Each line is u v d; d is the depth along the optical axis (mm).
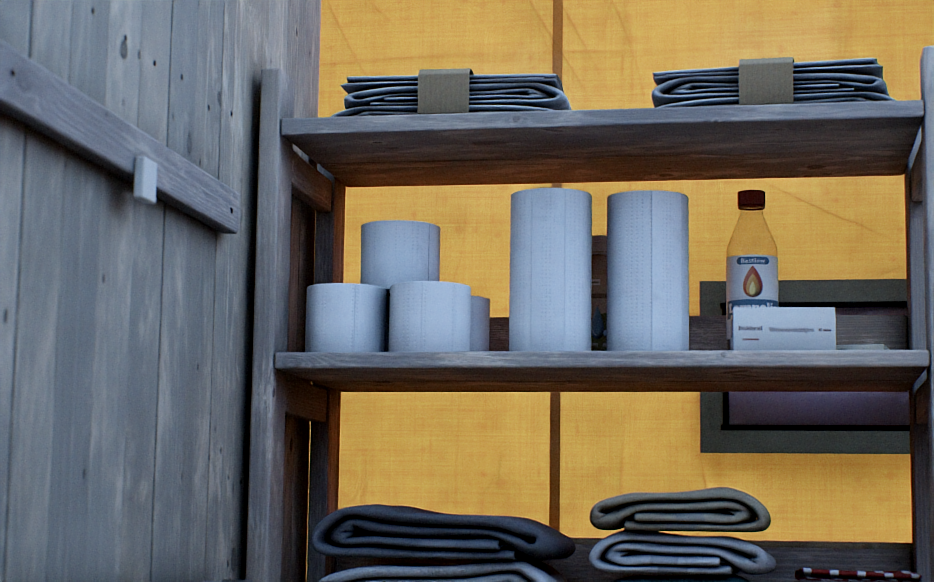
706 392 2658
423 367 2305
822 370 2257
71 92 1725
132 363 1950
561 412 2697
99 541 1850
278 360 2341
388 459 2733
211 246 2228
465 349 2372
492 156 2506
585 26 2777
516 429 2710
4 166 1630
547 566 2486
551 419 2698
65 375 1764
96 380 1847
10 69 1587
